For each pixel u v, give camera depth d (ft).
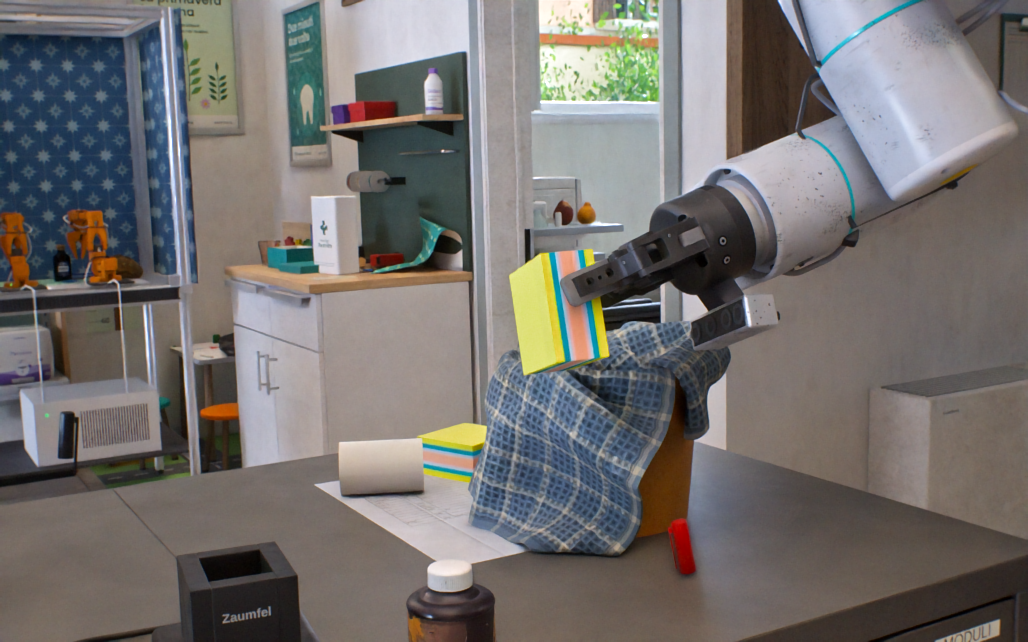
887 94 2.668
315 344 11.853
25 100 14.676
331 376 11.902
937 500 9.612
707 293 2.835
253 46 17.785
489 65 11.993
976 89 2.637
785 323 9.404
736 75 8.706
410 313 12.282
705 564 2.961
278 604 2.293
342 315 11.889
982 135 2.607
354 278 12.179
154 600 2.809
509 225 12.328
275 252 13.670
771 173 2.804
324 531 3.314
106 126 15.160
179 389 17.790
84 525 3.431
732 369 9.167
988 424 9.842
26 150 14.747
